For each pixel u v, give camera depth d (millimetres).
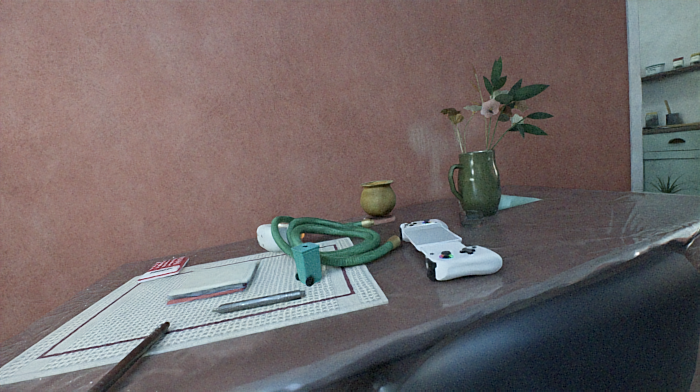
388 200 752
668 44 2473
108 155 714
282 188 855
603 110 1260
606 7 1225
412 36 950
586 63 1208
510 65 1083
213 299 431
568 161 1212
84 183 702
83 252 711
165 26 733
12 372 303
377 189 757
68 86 678
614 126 1290
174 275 570
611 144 1292
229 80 790
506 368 179
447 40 992
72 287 708
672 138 2228
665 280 215
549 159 1177
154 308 427
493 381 178
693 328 223
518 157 1125
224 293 437
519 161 1128
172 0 734
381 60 922
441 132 1009
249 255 648
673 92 2494
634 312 193
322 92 871
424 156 995
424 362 202
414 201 995
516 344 183
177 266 596
